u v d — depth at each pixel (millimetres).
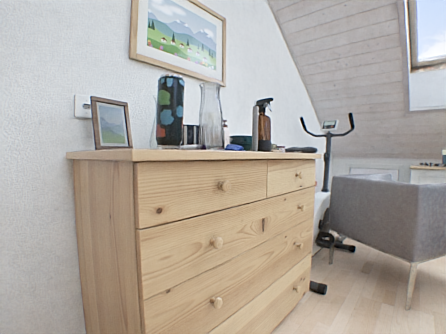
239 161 763
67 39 781
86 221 739
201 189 642
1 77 648
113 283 620
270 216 929
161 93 572
